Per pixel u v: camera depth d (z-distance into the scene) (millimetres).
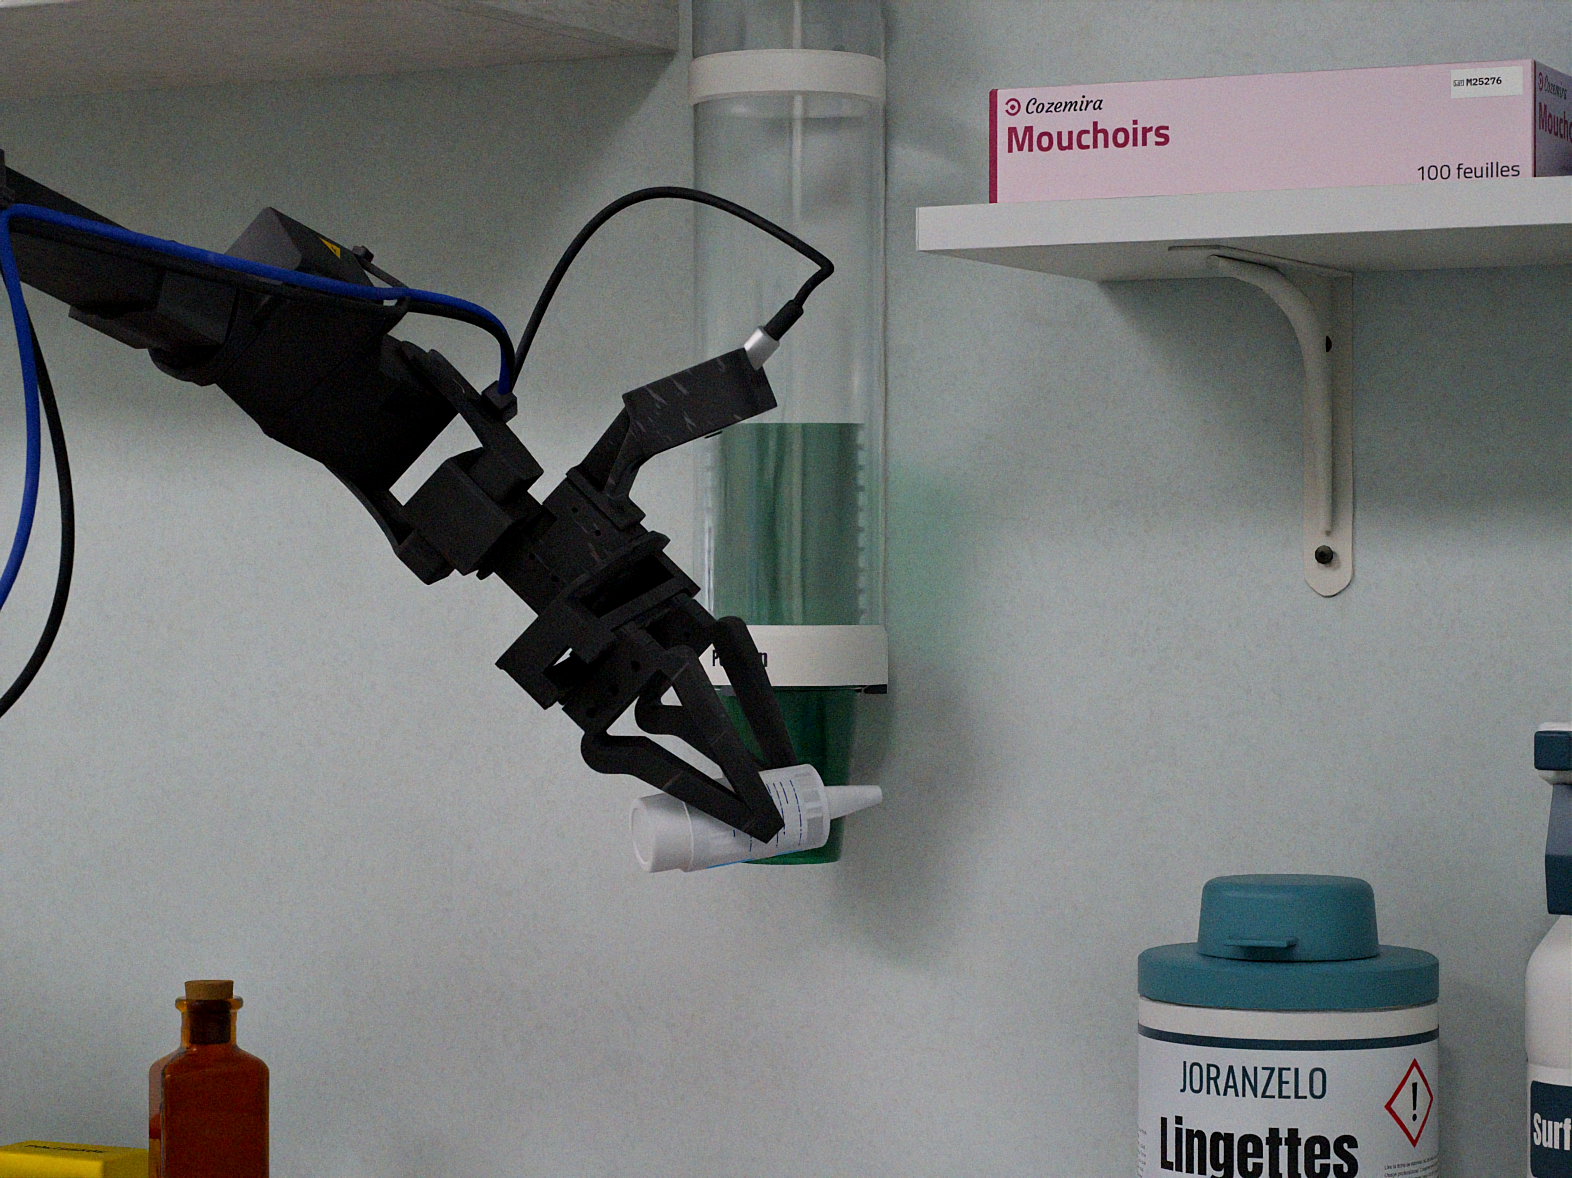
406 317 1893
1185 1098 1543
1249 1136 1527
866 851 1778
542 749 1858
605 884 1842
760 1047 1803
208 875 1948
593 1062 1845
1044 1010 1737
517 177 1864
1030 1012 1740
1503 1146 1640
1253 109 1541
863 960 1779
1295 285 1627
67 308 1988
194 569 1952
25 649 2001
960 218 1557
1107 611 1723
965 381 1754
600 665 1421
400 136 1894
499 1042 1869
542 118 1857
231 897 1942
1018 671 1743
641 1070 1833
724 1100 1812
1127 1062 1719
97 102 1979
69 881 1988
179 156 1956
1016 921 1743
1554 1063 1517
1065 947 1732
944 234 1560
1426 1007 1552
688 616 1492
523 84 1862
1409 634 1658
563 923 1852
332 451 1444
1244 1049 1528
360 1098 1906
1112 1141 1722
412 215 1891
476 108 1874
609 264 1840
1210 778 1700
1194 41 1703
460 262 1879
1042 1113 1738
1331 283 1671
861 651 1704
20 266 1340
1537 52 1632
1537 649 1632
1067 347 1731
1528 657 1634
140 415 1967
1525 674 1635
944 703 1760
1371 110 1520
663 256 1827
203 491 1949
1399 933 1660
